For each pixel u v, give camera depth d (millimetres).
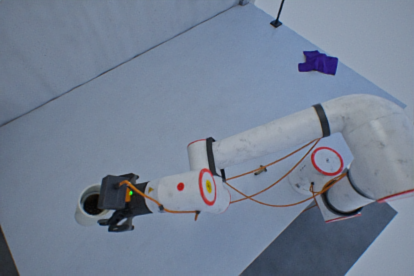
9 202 956
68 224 917
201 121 1151
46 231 904
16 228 908
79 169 1027
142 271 841
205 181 462
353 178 502
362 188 485
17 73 1015
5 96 1047
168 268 846
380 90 1253
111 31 1160
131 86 1257
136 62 1343
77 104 1197
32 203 955
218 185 550
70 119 1153
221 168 591
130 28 1219
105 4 1049
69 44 1070
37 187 987
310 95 1234
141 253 869
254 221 926
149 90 1244
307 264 1500
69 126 1133
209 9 1481
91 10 1029
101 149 1075
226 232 906
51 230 906
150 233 903
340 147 1086
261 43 1426
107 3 1050
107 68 1302
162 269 844
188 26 1473
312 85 1267
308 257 1519
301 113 519
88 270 841
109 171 1023
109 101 1207
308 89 1253
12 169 1025
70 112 1173
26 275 833
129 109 1184
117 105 1195
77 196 970
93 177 1010
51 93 1189
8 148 1074
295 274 1473
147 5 1189
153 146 1084
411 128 411
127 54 1313
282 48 1406
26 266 846
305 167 874
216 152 568
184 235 900
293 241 1565
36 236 895
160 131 1123
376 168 418
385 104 438
